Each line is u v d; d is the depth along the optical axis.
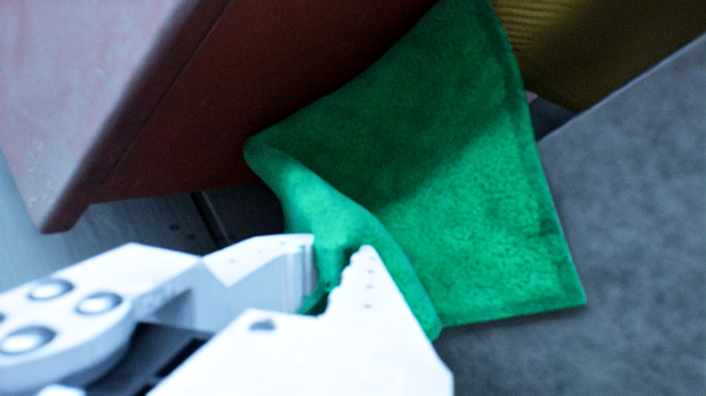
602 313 0.123
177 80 0.135
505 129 0.131
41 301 0.061
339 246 0.113
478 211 0.133
